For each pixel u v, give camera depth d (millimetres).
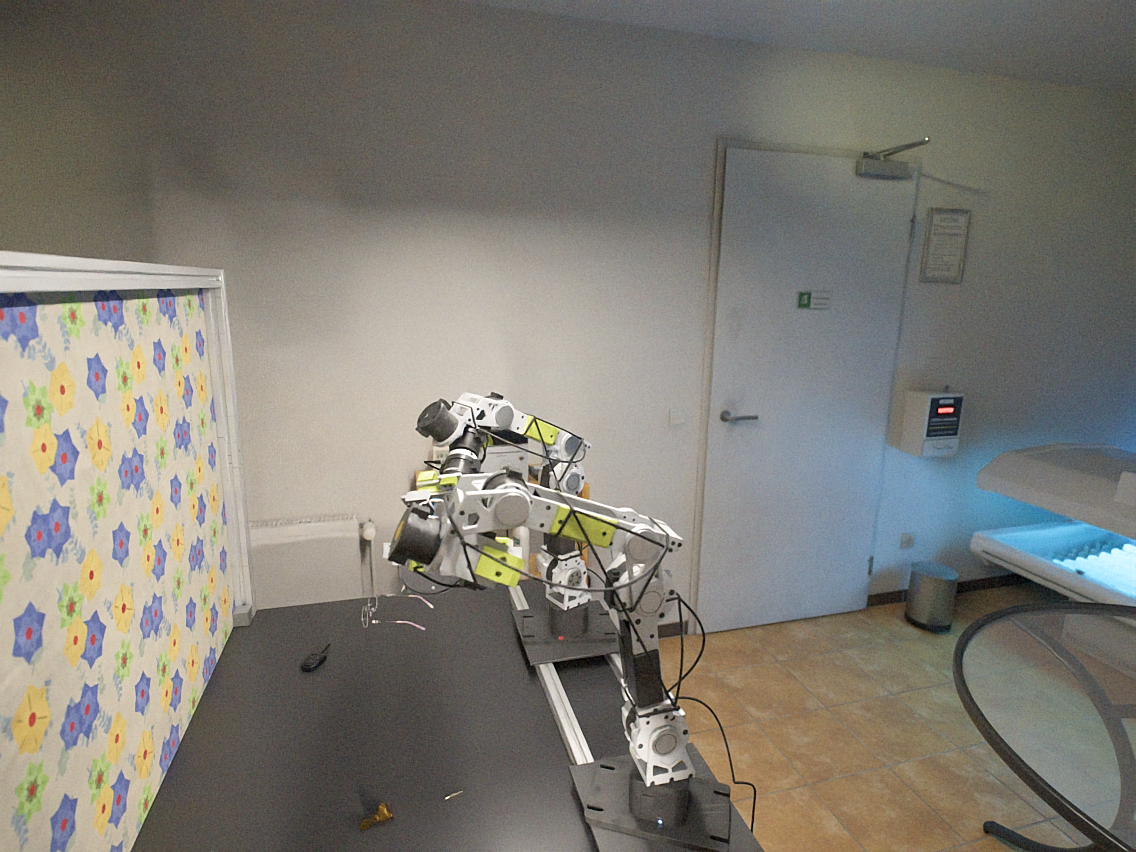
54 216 1942
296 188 2109
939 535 3247
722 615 2933
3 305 673
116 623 904
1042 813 1953
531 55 2227
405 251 2245
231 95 2004
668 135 2422
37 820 694
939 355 3006
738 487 2811
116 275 882
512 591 1649
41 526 726
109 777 863
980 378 3106
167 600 1103
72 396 808
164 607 1088
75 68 1882
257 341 2172
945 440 2951
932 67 2677
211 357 1415
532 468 2348
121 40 1898
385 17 2078
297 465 2294
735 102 2469
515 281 2375
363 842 936
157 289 1119
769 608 3002
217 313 1400
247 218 2087
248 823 966
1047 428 3303
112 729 878
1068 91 2897
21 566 685
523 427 1245
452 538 766
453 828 963
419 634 1495
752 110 2495
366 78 2099
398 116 2149
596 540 804
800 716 2380
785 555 2963
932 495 3177
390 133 2153
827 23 2262
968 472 3212
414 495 1126
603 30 2276
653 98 2377
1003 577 3433
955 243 2890
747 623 2984
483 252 2321
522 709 1236
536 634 1418
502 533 2572
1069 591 2671
